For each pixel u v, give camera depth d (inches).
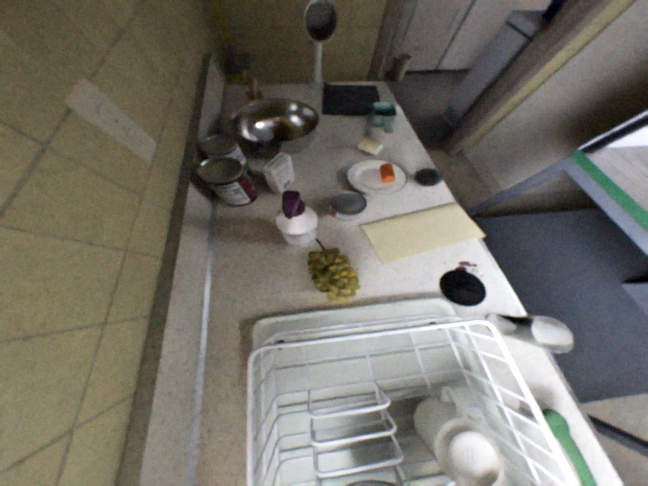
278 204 18.71
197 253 14.56
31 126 6.86
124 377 8.71
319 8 20.99
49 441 6.14
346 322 13.99
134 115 11.56
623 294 41.31
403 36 82.94
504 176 58.51
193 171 15.77
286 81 41.05
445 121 81.04
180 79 17.44
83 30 9.26
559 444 11.47
